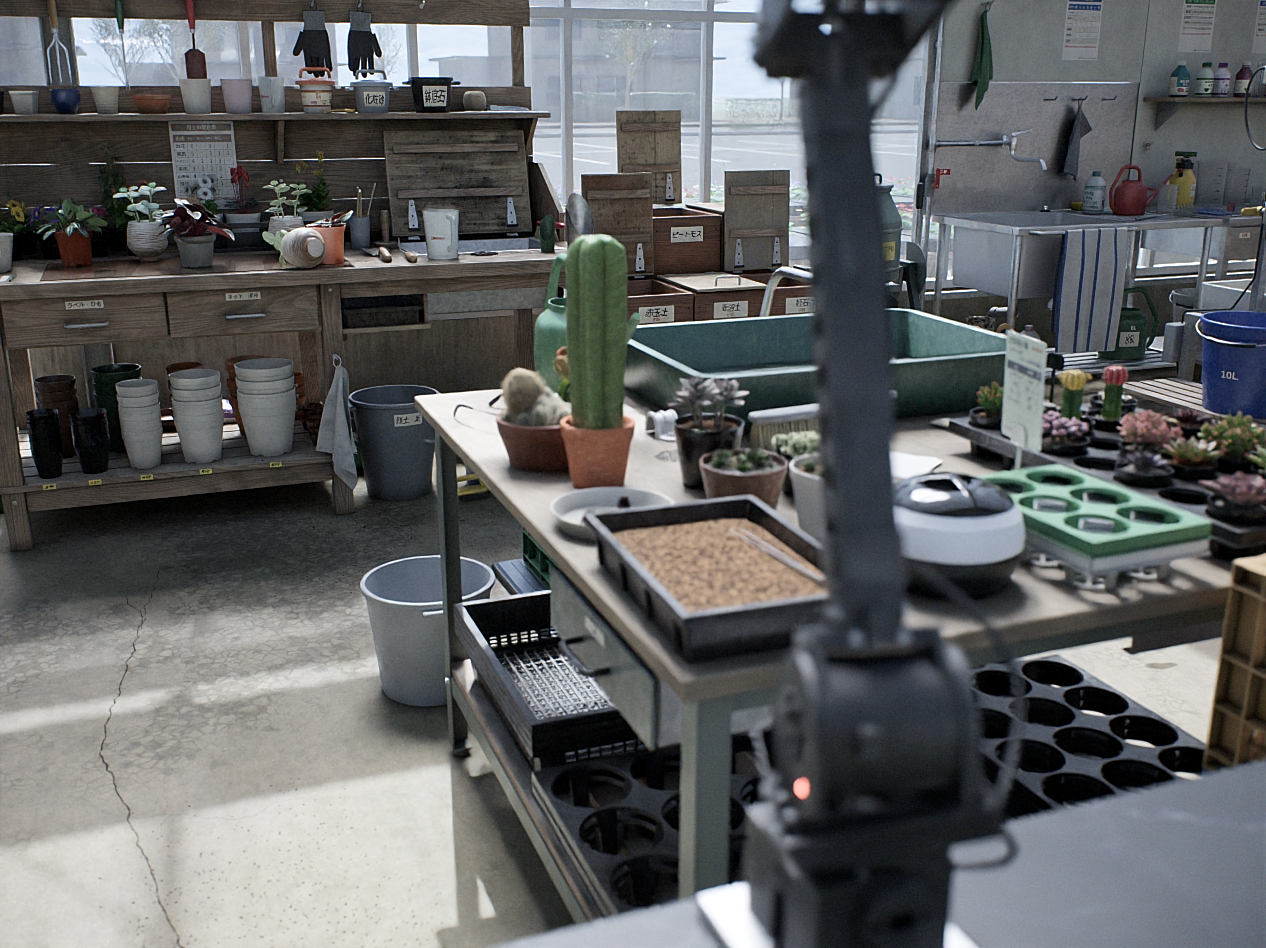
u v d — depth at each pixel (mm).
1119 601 1433
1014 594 1453
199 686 2873
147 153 4229
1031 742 2011
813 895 646
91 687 2867
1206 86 5579
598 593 1460
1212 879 780
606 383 1787
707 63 5028
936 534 1399
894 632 621
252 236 4268
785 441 1780
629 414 2264
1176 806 860
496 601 2454
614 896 1637
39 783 2469
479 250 4483
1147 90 5650
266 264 3833
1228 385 3423
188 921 2058
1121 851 809
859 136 657
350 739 2637
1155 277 6149
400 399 4321
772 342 2606
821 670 614
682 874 1381
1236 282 3881
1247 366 3375
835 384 641
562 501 1721
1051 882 777
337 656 3025
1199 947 718
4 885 2152
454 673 2495
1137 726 2095
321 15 4284
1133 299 6137
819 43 660
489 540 3808
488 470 1928
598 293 1738
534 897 2120
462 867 2202
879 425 641
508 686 2099
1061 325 5008
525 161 4540
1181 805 861
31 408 4271
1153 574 1514
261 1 4232
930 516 1407
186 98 4109
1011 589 1468
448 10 4458
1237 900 760
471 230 4479
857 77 660
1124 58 5558
